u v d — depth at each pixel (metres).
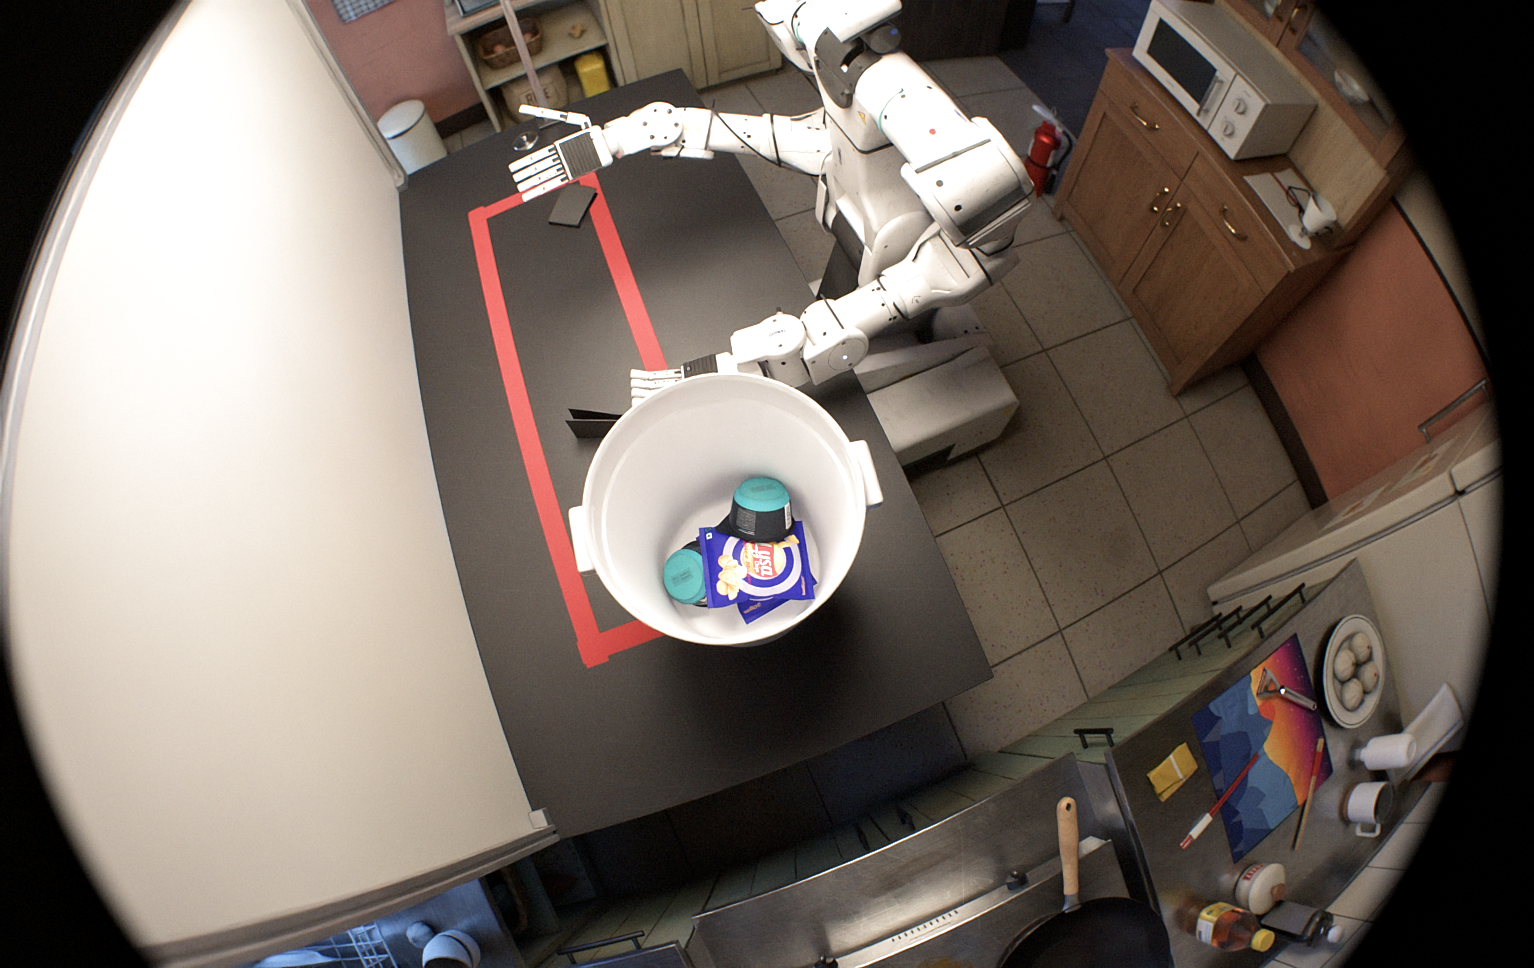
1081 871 0.960
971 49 2.510
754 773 1.045
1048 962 0.872
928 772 1.747
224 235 0.629
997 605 1.870
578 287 1.331
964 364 1.667
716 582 1.025
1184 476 1.940
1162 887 0.889
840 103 0.848
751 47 2.323
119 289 0.407
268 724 0.500
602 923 1.331
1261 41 1.168
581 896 1.584
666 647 1.113
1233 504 1.898
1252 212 1.280
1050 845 1.079
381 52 2.005
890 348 1.770
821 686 1.080
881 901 1.075
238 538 0.557
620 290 1.321
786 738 1.059
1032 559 1.901
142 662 0.357
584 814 1.036
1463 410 1.008
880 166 0.966
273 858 0.415
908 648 1.089
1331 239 1.247
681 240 1.349
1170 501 1.920
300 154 0.899
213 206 0.602
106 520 0.357
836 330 1.057
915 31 2.365
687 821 1.747
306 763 0.534
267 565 0.598
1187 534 1.884
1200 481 1.931
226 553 0.528
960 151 0.734
